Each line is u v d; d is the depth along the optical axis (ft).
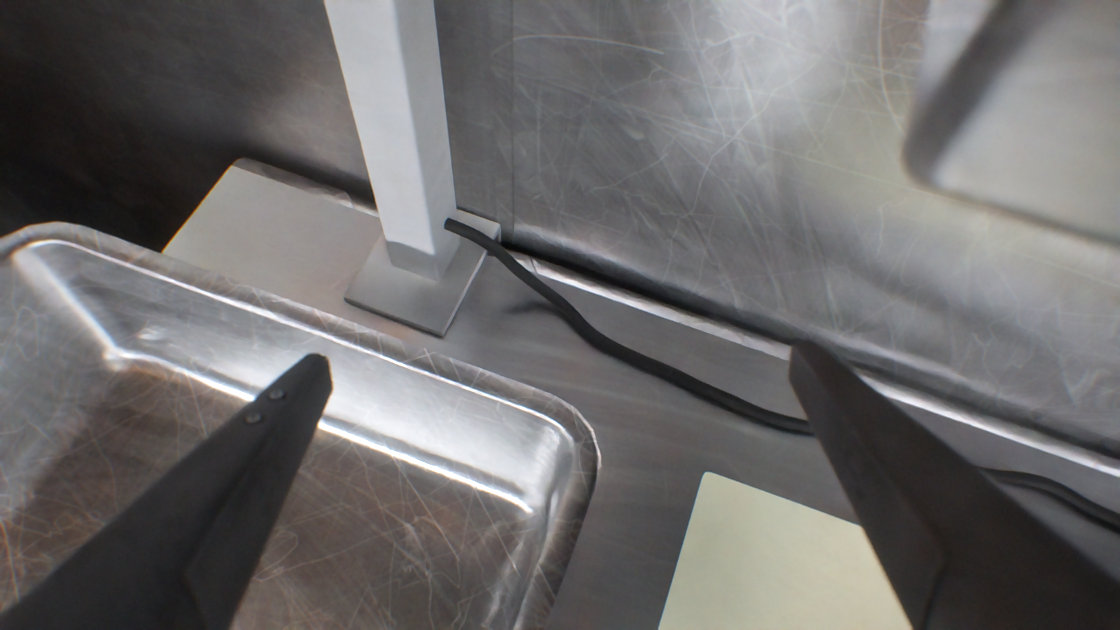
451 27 1.271
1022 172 0.183
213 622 0.353
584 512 1.074
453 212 1.532
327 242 1.662
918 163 0.197
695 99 1.212
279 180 1.738
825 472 1.472
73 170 2.288
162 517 0.364
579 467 1.105
